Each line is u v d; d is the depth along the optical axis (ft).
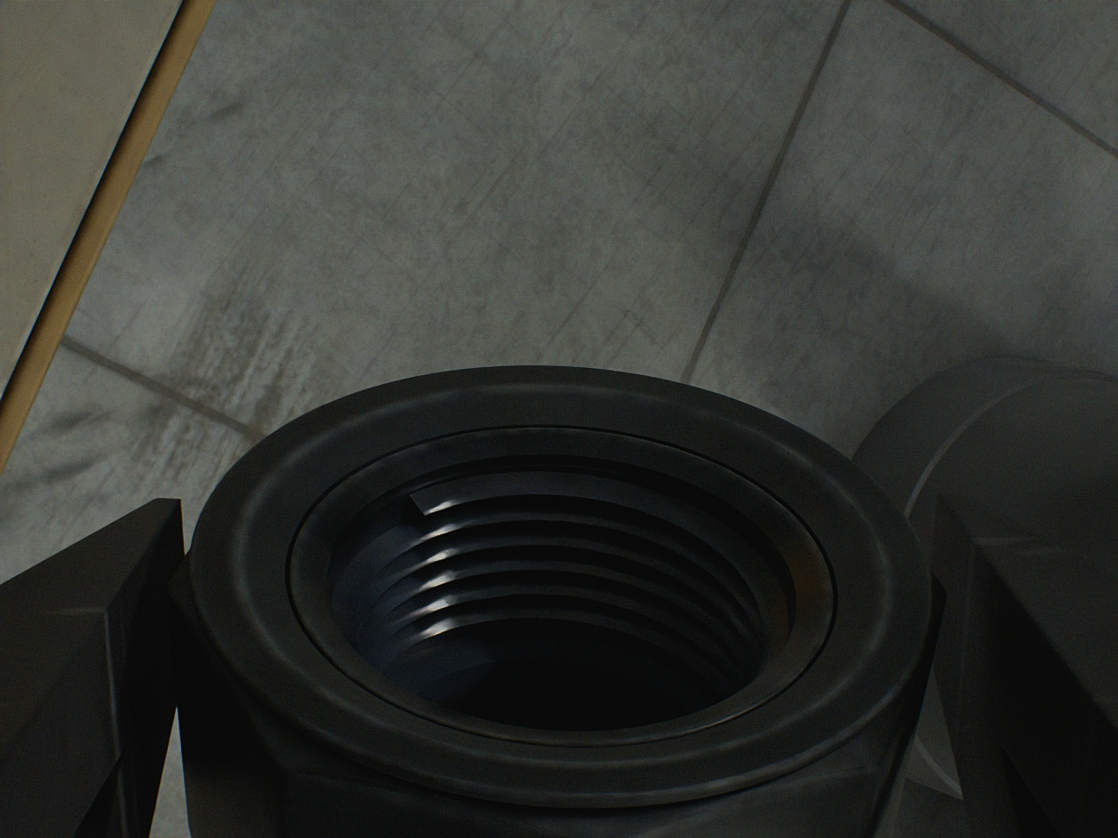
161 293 3.791
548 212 4.075
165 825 3.896
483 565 0.597
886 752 0.518
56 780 0.489
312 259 3.897
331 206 3.901
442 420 0.594
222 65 3.791
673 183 4.175
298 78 3.850
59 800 0.492
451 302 4.015
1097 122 4.570
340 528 0.566
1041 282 4.553
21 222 1.044
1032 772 0.517
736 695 0.527
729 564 0.582
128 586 0.538
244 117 3.818
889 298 4.402
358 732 0.504
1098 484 3.993
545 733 0.514
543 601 0.607
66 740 0.495
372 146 3.920
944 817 4.598
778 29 4.233
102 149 1.056
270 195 3.852
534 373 0.606
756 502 0.579
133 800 0.549
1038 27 4.483
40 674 0.490
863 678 0.524
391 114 3.928
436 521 0.587
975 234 4.471
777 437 0.591
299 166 3.868
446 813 0.499
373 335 3.959
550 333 4.103
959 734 0.570
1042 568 0.538
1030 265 4.536
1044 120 4.513
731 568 0.581
